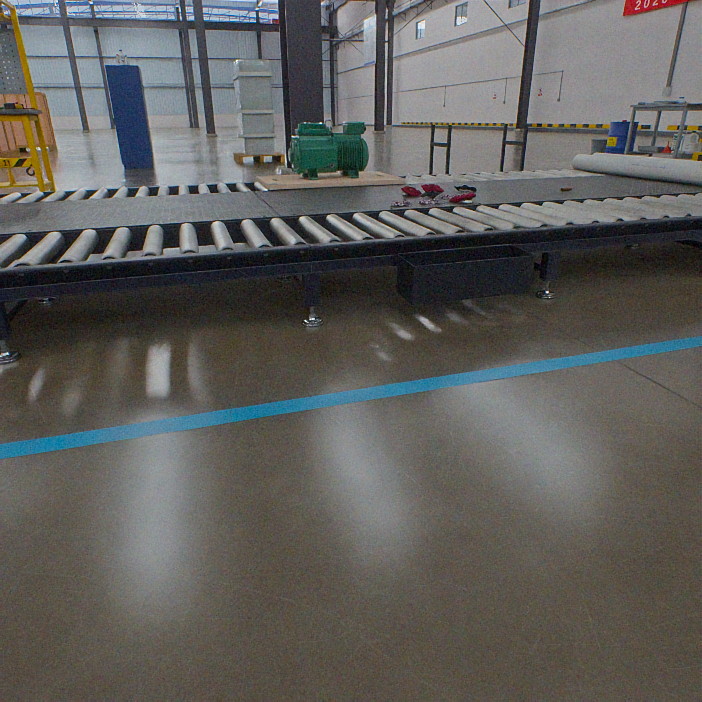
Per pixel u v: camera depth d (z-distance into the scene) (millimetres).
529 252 1833
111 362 1455
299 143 2919
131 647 665
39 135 4272
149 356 1490
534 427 1131
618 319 1728
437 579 760
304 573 773
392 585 751
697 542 819
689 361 1427
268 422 1160
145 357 1484
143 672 634
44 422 1167
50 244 1664
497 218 1958
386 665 641
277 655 654
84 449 1070
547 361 1434
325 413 1193
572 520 869
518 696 604
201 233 1980
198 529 858
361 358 1465
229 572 776
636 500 912
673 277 2174
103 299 1972
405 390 1289
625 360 1437
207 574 772
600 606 714
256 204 2348
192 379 1356
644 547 812
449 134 4908
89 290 1453
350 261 1649
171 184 5518
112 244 1609
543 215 2023
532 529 851
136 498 930
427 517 879
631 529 848
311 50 4989
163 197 2599
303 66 5024
